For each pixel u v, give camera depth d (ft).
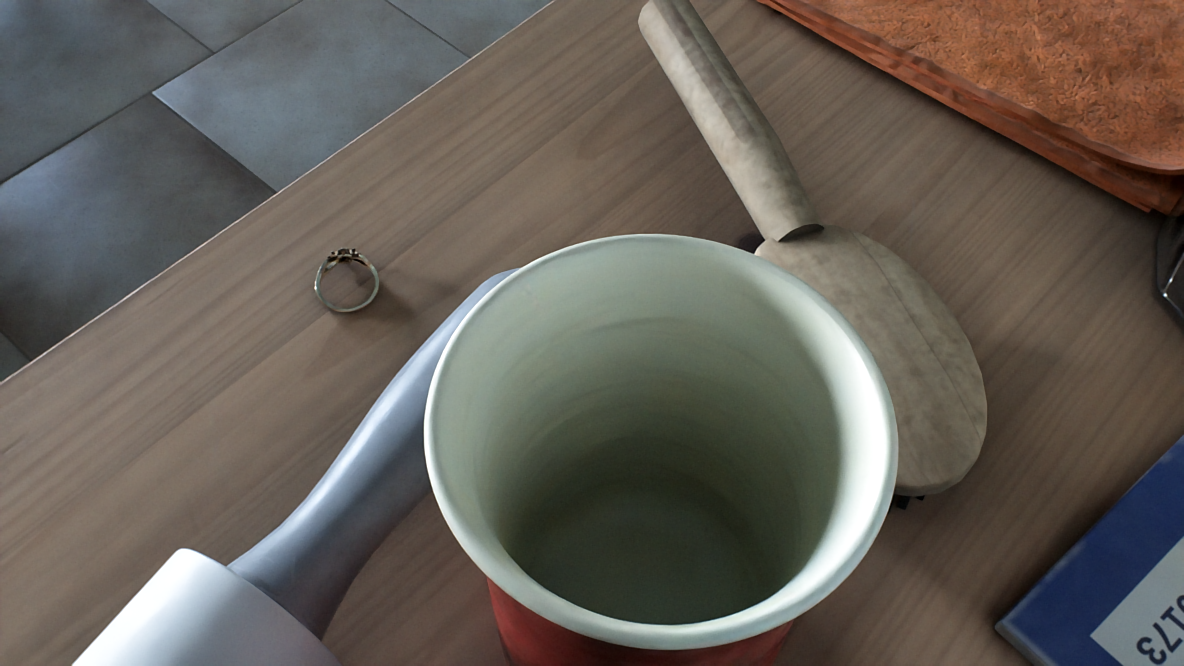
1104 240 1.274
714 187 1.310
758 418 0.879
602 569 1.018
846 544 0.685
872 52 1.416
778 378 0.831
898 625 1.018
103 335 1.180
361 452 0.979
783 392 0.833
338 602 0.936
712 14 1.479
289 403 1.137
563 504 1.017
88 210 4.585
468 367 0.763
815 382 0.796
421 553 1.049
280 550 0.921
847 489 0.737
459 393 0.753
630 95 1.393
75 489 1.080
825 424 0.790
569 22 1.466
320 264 1.237
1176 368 1.179
